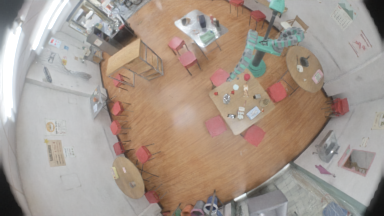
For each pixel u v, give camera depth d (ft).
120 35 9.269
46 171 2.077
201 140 7.571
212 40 5.626
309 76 3.945
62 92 5.557
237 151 6.843
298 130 5.776
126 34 9.649
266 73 6.875
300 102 5.931
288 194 5.167
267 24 7.111
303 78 4.062
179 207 7.277
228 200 6.439
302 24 3.898
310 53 3.943
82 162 4.919
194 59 6.754
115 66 6.491
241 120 4.786
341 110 3.303
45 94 3.772
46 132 3.166
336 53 2.811
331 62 3.572
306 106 5.743
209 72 8.001
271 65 6.811
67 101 5.854
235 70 3.616
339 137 2.883
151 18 10.841
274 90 5.283
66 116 5.309
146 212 6.058
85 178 4.415
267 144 6.348
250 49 3.170
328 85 4.473
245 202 6.068
